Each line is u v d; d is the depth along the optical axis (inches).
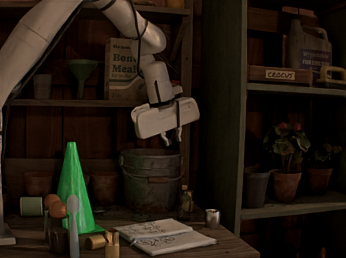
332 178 57.93
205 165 54.61
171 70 57.97
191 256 33.61
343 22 54.77
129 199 48.39
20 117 54.71
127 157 47.79
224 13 48.07
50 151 56.04
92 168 53.36
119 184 54.43
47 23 32.93
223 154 48.39
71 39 55.86
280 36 60.21
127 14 39.41
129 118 58.73
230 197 45.98
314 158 53.40
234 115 45.32
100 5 38.62
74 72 48.31
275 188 50.87
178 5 49.32
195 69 58.88
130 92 50.27
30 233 37.35
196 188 62.00
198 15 60.33
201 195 55.98
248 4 62.39
